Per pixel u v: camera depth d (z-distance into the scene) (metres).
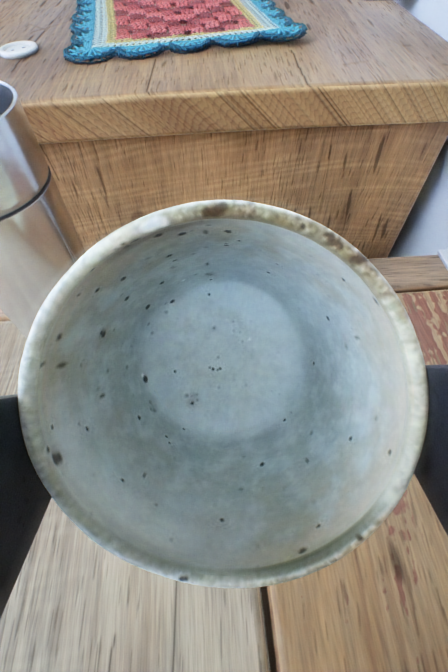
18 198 0.116
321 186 0.274
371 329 0.081
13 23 0.282
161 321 0.121
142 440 0.105
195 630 0.126
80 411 0.088
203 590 0.133
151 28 0.254
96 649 0.123
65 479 0.075
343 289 0.082
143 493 0.090
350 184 0.274
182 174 0.257
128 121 0.209
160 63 0.224
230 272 0.111
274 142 0.242
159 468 0.101
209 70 0.216
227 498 0.096
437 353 0.189
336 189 0.277
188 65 0.221
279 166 0.258
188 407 0.124
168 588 0.133
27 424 0.070
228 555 0.078
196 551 0.079
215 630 0.126
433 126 0.240
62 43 0.250
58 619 0.128
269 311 0.121
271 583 0.072
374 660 0.120
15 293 0.142
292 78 0.207
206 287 0.120
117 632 0.126
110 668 0.120
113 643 0.124
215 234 0.081
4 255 0.127
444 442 0.065
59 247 0.141
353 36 0.247
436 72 0.210
